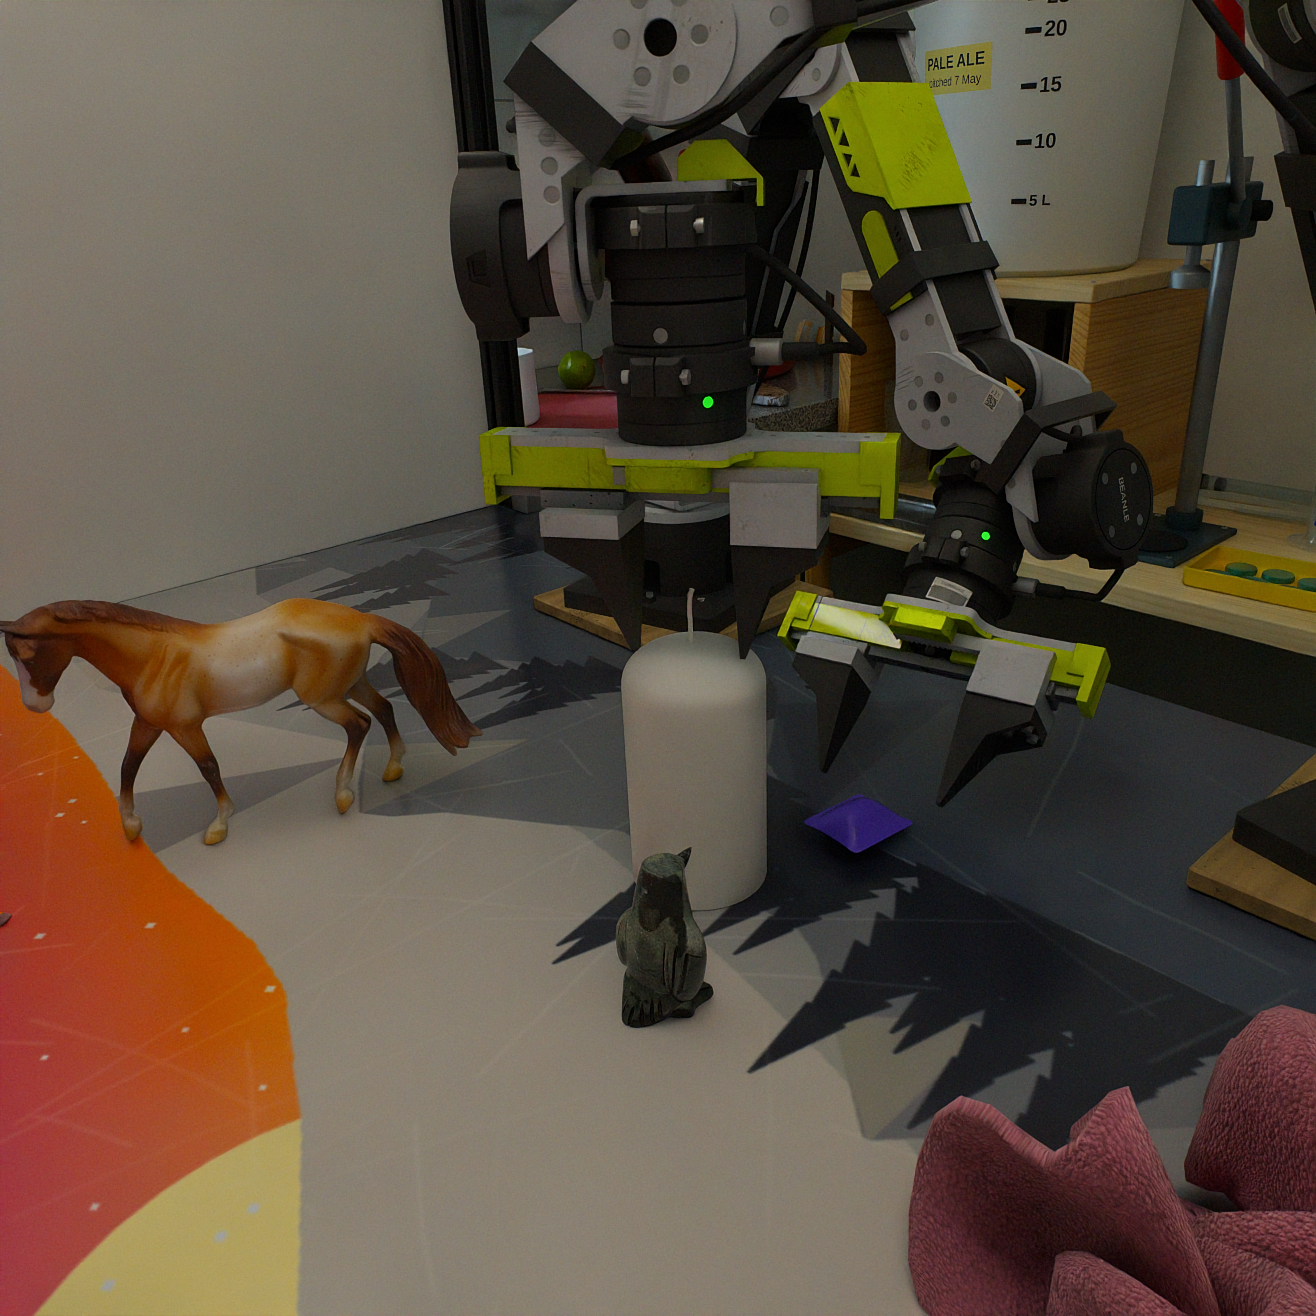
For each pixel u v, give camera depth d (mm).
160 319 942
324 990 498
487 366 1156
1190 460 1354
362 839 612
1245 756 654
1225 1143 351
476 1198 393
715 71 390
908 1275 359
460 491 1191
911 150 616
